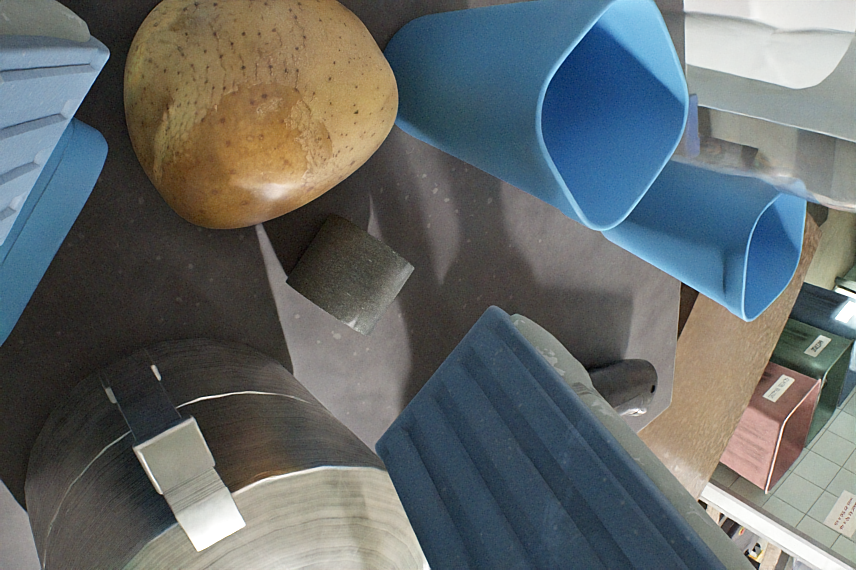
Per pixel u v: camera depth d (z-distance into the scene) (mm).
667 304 443
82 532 161
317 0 180
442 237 300
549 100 248
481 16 210
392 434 75
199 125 163
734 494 2279
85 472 176
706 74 969
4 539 219
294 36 170
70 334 213
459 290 317
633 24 195
